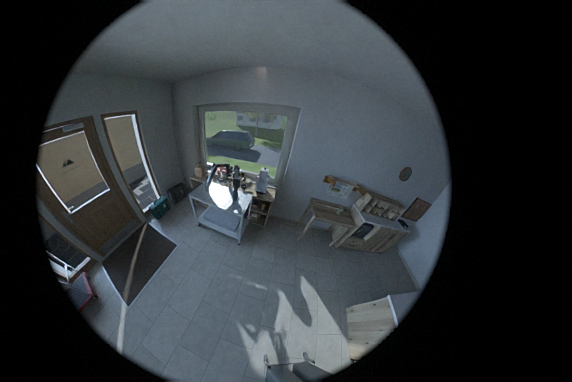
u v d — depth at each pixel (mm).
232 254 1565
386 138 816
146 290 841
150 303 728
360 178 1252
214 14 284
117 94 770
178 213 2151
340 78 767
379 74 381
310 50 539
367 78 529
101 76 464
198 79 1338
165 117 1720
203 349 463
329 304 832
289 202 1975
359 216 1259
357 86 718
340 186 1331
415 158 636
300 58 703
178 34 409
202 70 1168
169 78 1249
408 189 854
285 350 469
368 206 1225
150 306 698
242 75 1162
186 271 1226
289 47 581
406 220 1026
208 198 1489
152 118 1472
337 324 580
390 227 934
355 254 1413
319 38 371
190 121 1808
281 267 1402
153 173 1858
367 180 1208
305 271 1315
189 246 1576
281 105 1279
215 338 587
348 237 1368
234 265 1414
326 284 1085
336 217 1394
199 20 317
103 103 654
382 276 880
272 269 1379
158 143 1779
